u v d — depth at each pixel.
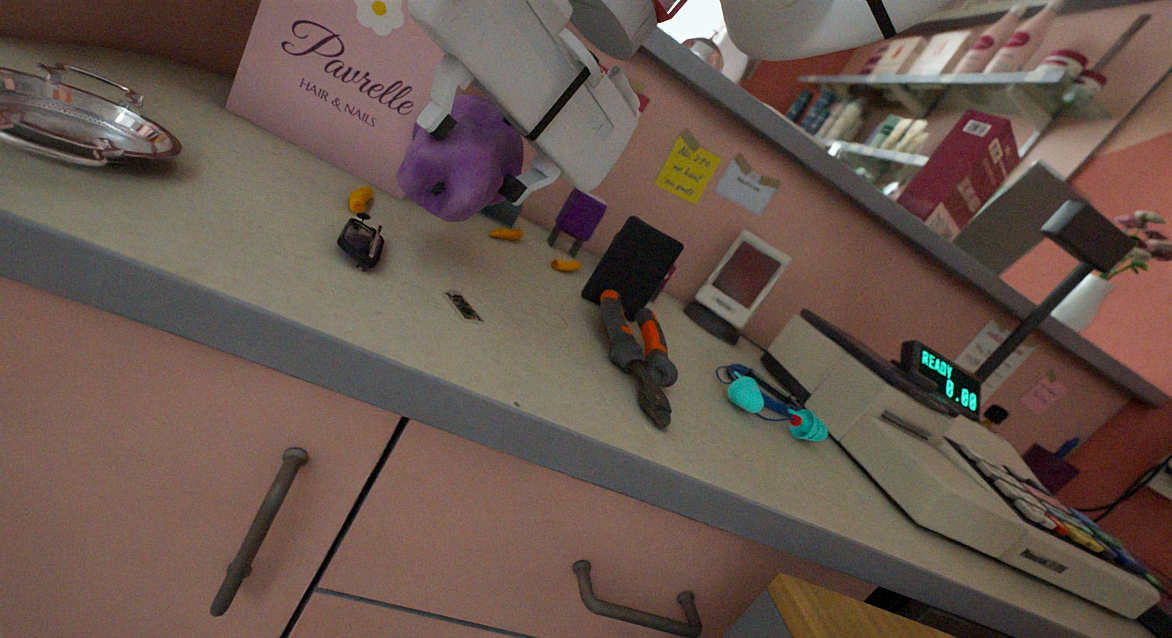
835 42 0.363
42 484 0.285
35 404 0.267
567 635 0.404
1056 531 0.540
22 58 0.340
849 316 0.911
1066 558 0.530
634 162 0.743
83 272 0.225
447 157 0.355
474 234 0.542
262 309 0.244
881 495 0.512
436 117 0.335
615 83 0.416
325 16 0.446
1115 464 1.091
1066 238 0.709
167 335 0.263
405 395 0.272
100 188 0.259
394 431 0.307
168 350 0.266
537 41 0.341
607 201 0.760
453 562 0.355
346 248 0.325
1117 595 0.569
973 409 0.732
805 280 0.867
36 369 0.260
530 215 0.751
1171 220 1.190
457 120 0.390
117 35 0.446
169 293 0.233
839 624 0.307
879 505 0.481
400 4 0.448
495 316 0.384
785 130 0.718
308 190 0.402
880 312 0.918
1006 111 1.636
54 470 0.283
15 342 0.253
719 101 0.690
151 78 0.432
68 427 0.274
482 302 0.394
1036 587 0.523
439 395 0.276
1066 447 0.951
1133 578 0.575
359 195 0.420
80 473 0.286
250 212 0.320
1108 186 1.321
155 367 0.268
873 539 0.401
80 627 0.327
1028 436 1.107
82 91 0.311
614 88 0.400
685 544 0.383
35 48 0.363
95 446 0.281
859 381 0.593
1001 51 1.495
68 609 0.320
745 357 0.735
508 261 0.523
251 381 0.279
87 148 0.267
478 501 0.337
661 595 0.402
